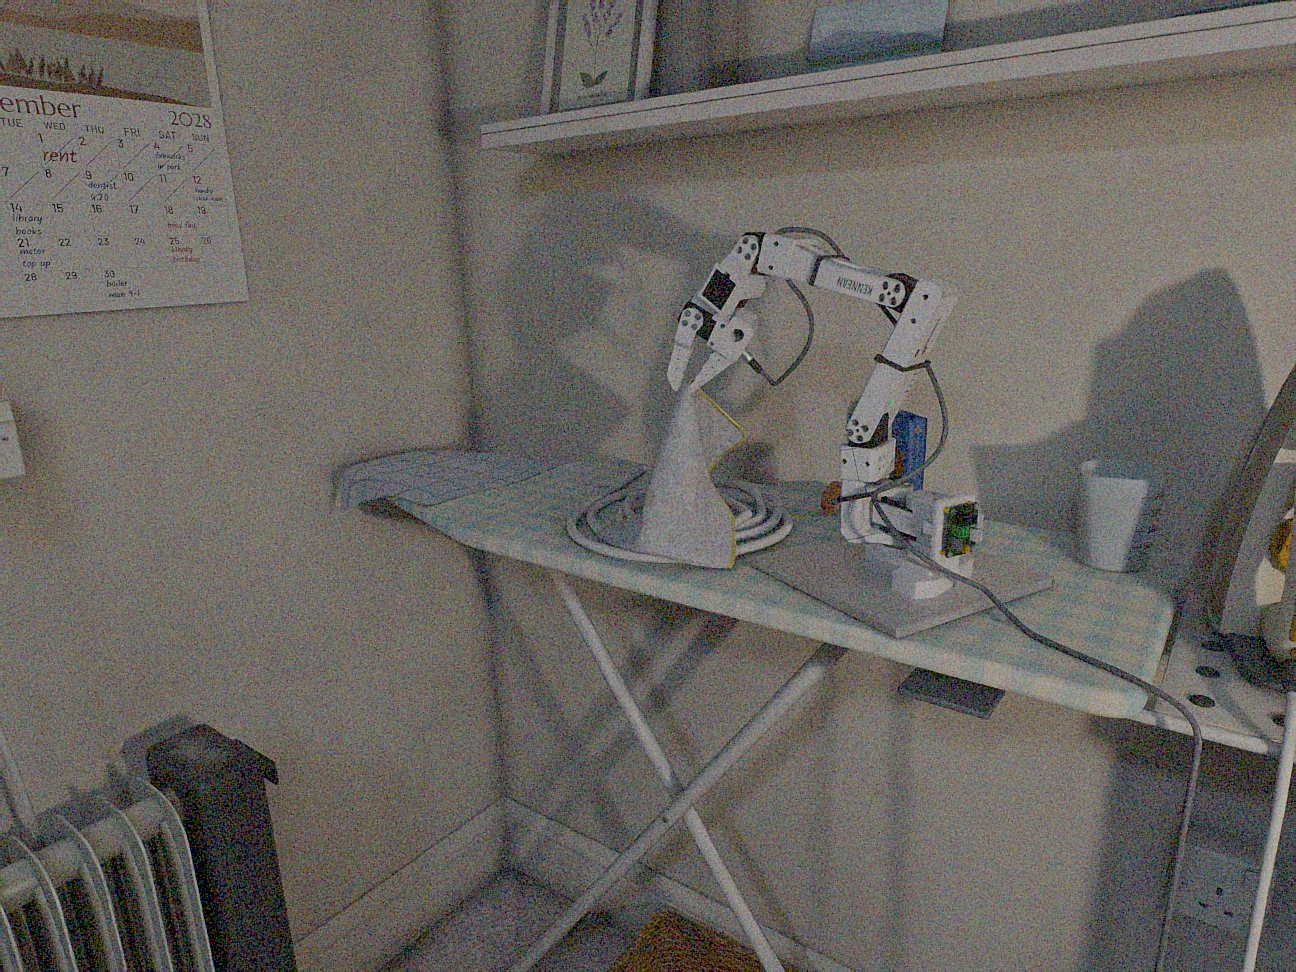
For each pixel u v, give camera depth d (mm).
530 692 1506
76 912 898
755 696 1204
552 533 896
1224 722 554
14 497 911
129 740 1044
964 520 663
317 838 1291
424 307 1314
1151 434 831
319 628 1243
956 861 1071
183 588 1073
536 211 1239
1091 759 940
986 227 878
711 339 790
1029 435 900
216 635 1117
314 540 1215
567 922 1185
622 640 1337
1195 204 767
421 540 1374
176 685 1082
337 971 1335
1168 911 566
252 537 1138
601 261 1188
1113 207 806
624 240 1156
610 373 1226
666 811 1015
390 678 1362
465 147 1294
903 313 669
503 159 1253
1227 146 743
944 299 660
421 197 1281
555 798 1534
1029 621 658
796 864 1230
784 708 875
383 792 1384
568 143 1075
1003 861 1032
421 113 1259
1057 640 626
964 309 910
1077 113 806
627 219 1145
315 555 1220
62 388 933
